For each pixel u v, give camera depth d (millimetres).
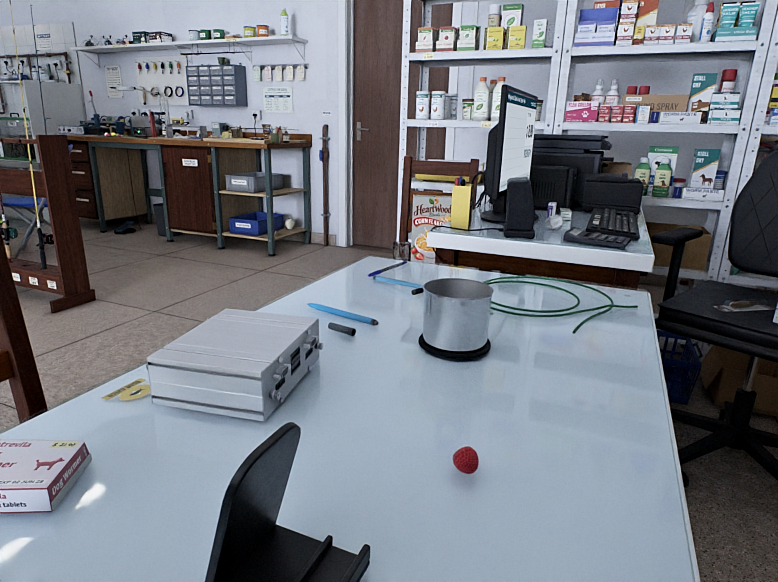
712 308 1530
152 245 4521
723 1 3126
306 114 4460
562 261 1322
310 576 319
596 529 377
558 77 2283
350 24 4165
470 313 628
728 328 1420
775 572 1275
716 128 2100
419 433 491
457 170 2301
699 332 1477
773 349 1353
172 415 511
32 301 3054
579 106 2294
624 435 496
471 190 1461
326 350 669
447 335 638
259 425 498
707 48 2044
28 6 5446
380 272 998
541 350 685
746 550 1341
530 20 3573
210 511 386
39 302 3040
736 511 1480
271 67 4460
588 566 345
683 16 3224
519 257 1464
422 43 2495
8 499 367
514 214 1350
